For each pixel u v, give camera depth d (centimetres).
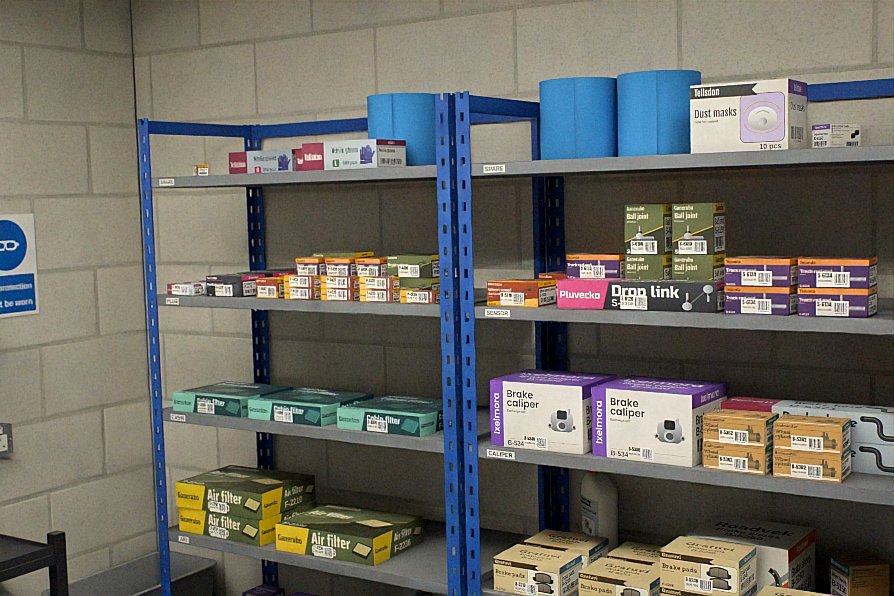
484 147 312.8
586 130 273.3
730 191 276.9
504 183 310.7
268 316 360.4
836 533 270.5
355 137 336.1
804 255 268.7
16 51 345.5
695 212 247.4
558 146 275.7
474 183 315.8
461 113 264.5
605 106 274.3
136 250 386.1
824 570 272.8
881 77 256.1
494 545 305.7
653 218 252.7
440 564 291.2
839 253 264.4
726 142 237.2
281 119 350.6
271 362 361.5
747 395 279.2
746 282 231.5
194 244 375.0
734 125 236.0
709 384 252.7
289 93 347.9
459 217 264.7
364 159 288.1
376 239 335.2
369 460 343.8
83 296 368.5
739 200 275.9
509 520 319.1
